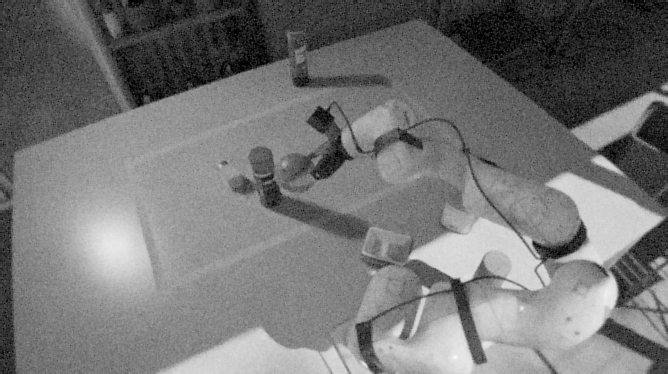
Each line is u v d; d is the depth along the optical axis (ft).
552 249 2.008
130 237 3.700
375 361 1.992
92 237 3.708
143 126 4.698
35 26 11.748
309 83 5.122
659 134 6.333
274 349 3.024
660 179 5.617
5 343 5.481
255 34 7.122
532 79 9.156
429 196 3.920
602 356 5.200
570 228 1.818
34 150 4.505
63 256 3.578
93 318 3.193
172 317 3.198
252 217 3.816
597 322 1.578
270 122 4.667
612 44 10.130
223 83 5.182
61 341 3.066
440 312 1.945
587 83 9.044
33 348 3.024
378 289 2.192
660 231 6.430
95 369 2.928
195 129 4.631
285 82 5.151
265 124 4.647
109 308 3.250
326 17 6.141
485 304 1.898
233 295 3.314
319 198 3.940
